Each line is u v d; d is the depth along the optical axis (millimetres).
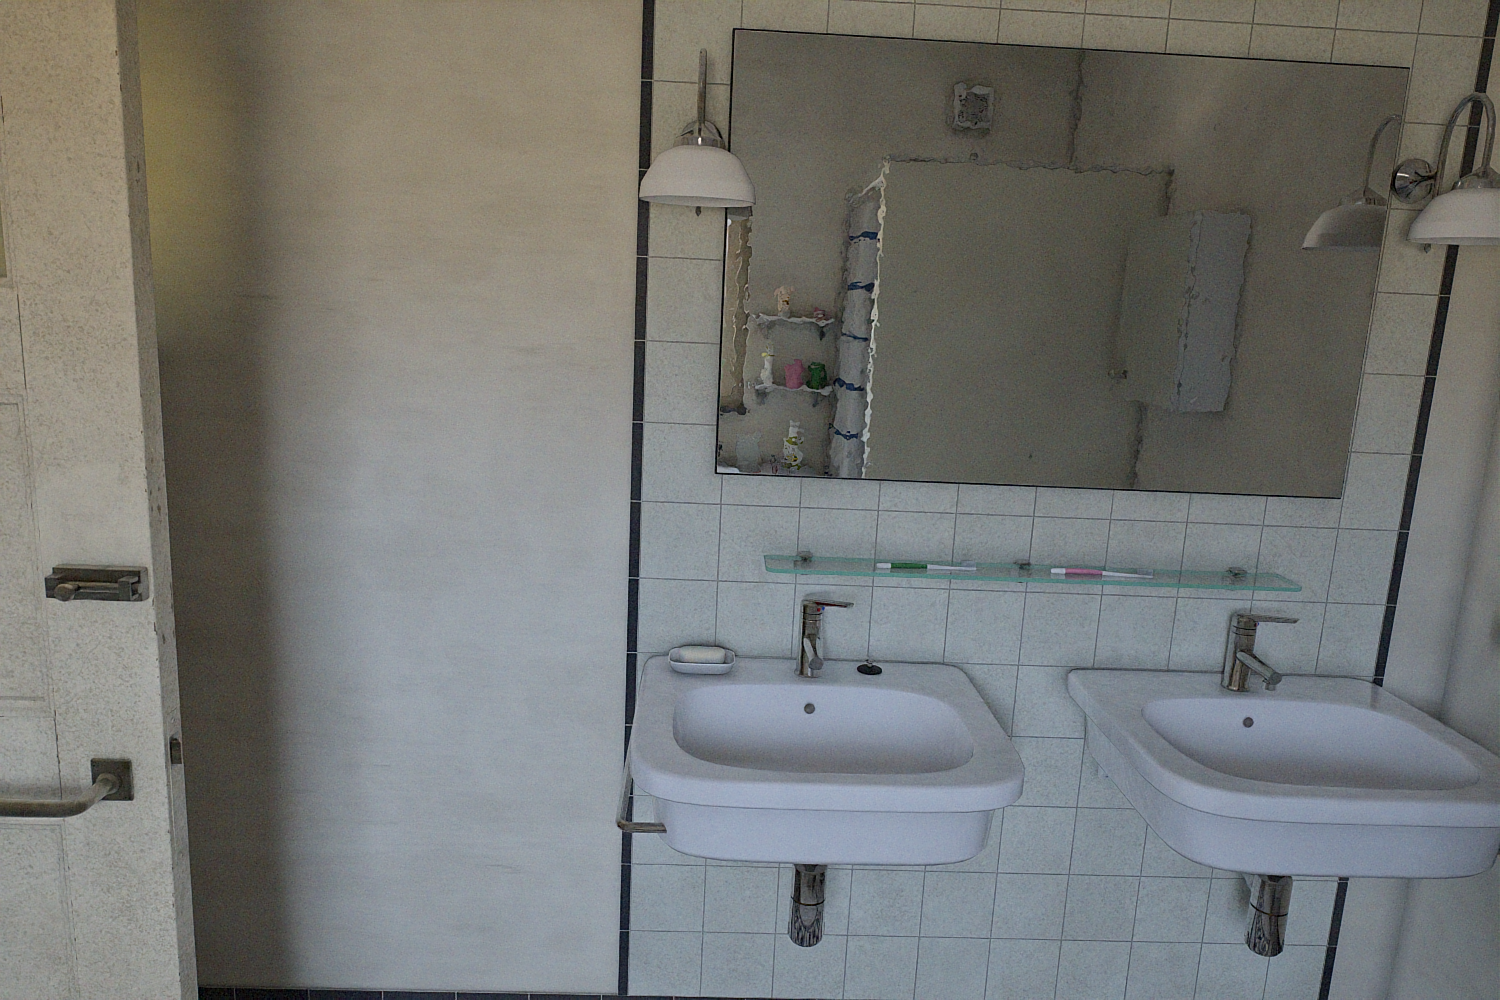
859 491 1999
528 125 1856
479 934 2163
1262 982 2239
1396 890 2215
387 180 1866
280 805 2092
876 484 1997
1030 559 2037
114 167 1009
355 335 1917
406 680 2050
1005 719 2101
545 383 1946
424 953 2167
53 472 1064
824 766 1903
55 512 1072
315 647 2031
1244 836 1606
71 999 1191
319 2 1805
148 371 1065
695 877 2146
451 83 1838
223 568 1994
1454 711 2096
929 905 2177
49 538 1077
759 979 2197
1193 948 2218
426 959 2170
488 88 1841
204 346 1912
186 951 1194
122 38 995
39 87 992
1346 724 1951
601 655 2053
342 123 1845
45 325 1035
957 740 1794
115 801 1136
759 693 1920
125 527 1077
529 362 1937
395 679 2049
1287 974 2238
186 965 1196
